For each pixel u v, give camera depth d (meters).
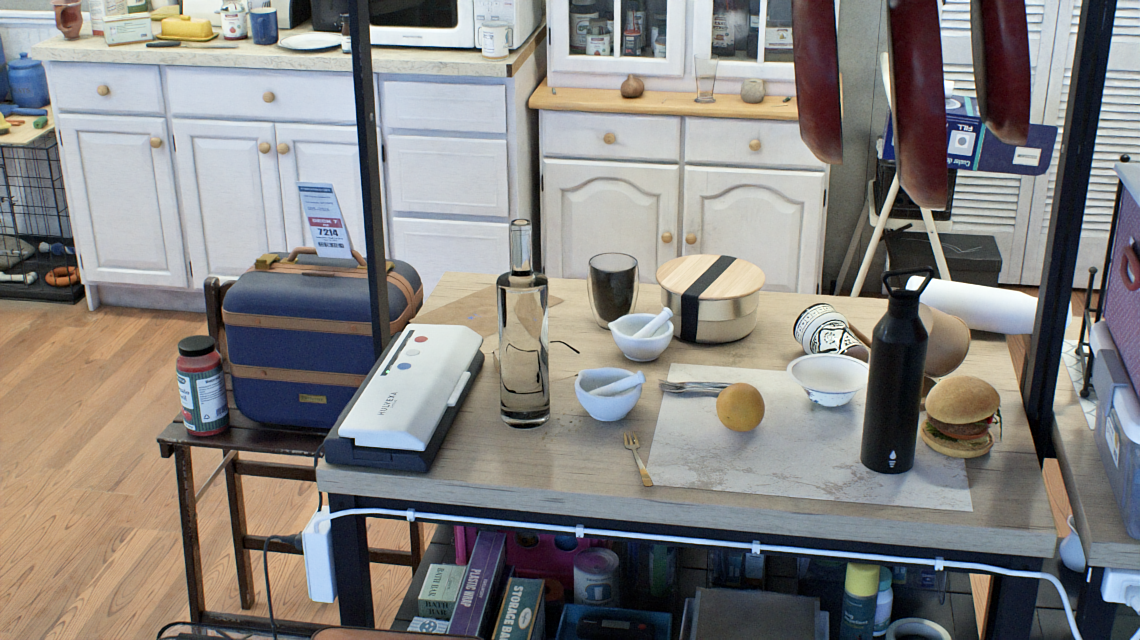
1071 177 1.835
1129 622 2.223
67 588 3.079
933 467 1.844
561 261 4.248
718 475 1.830
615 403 1.935
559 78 4.135
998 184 4.463
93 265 4.357
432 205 4.058
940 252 3.908
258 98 4.013
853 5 4.199
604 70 4.078
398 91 3.927
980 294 2.193
